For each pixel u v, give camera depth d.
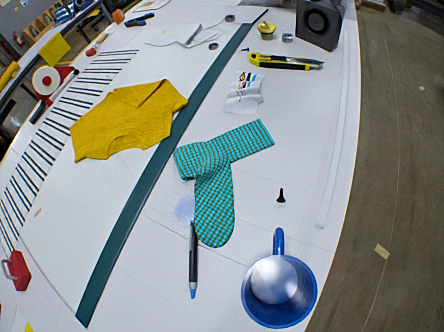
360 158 1.145
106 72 0.614
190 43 0.564
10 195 0.475
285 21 0.543
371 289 0.806
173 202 0.350
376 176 1.070
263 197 0.322
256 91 0.414
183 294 0.277
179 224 0.330
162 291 0.284
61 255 0.344
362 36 1.675
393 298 0.738
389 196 0.997
